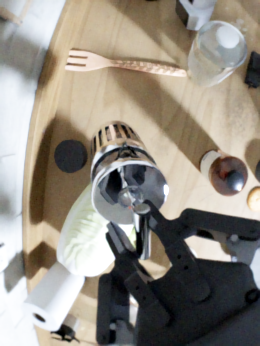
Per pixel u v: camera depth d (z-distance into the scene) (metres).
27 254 0.498
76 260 0.403
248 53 0.430
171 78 0.472
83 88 0.504
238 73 0.444
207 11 0.354
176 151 0.493
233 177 0.316
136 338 0.089
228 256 0.509
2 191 0.389
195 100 0.471
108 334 0.097
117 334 0.101
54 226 0.570
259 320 0.053
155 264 0.542
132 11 0.458
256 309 0.060
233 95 0.454
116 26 0.470
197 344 0.055
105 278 0.132
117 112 0.501
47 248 0.588
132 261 0.137
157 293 0.107
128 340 0.094
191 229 0.137
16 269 0.469
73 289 0.485
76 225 0.396
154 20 0.454
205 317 0.081
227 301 0.081
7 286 0.417
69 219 0.414
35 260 0.548
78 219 0.395
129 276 0.125
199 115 0.474
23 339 0.474
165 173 0.504
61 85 0.505
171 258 0.115
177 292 0.101
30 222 0.497
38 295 0.395
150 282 0.116
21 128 0.420
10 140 0.387
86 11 0.473
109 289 0.125
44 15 0.349
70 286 0.482
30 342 0.530
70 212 0.428
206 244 0.513
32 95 0.424
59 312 0.383
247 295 0.078
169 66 0.457
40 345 0.608
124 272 0.130
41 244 0.582
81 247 0.394
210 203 0.498
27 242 0.491
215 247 0.511
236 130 0.465
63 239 0.419
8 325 0.393
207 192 0.495
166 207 0.515
